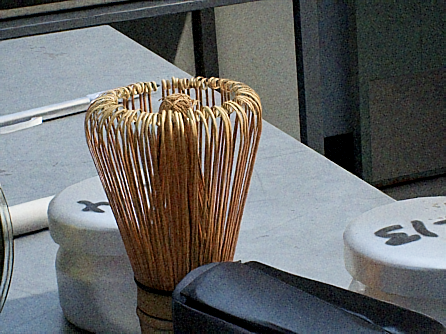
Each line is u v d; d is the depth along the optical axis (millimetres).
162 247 394
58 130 741
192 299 335
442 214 439
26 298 515
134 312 465
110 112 385
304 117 2526
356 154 3128
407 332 307
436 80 3118
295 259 532
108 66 882
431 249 410
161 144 375
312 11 2463
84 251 462
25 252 563
